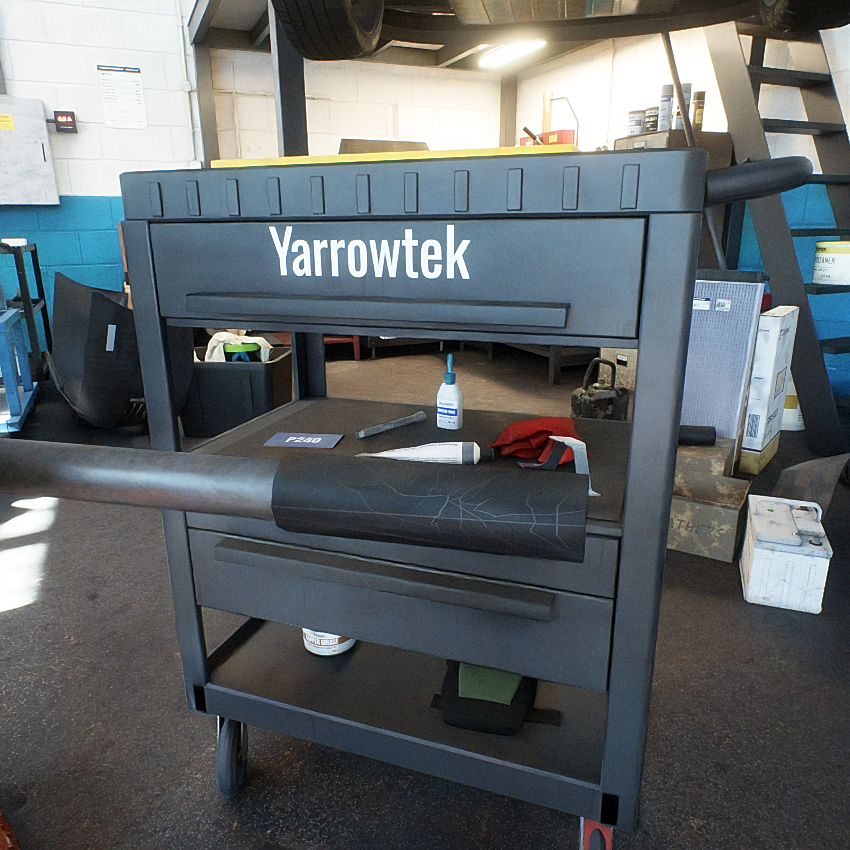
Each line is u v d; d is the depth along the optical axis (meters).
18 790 1.143
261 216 0.806
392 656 1.177
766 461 2.622
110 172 4.497
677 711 1.313
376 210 0.755
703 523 1.894
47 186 4.259
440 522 0.214
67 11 4.173
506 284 0.728
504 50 4.516
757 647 1.507
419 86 5.181
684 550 1.943
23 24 4.102
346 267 0.787
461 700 1.022
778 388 2.548
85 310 3.965
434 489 0.216
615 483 0.894
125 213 0.875
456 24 2.893
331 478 0.225
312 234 0.790
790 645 1.513
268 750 1.225
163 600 1.721
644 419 0.718
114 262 4.650
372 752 0.992
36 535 2.091
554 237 0.697
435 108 5.282
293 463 0.231
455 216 0.729
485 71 5.308
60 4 4.152
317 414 1.234
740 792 1.125
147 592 1.759
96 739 1.256
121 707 1.339
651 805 1.102
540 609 0.792
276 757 1.209
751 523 1.731
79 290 3.945
